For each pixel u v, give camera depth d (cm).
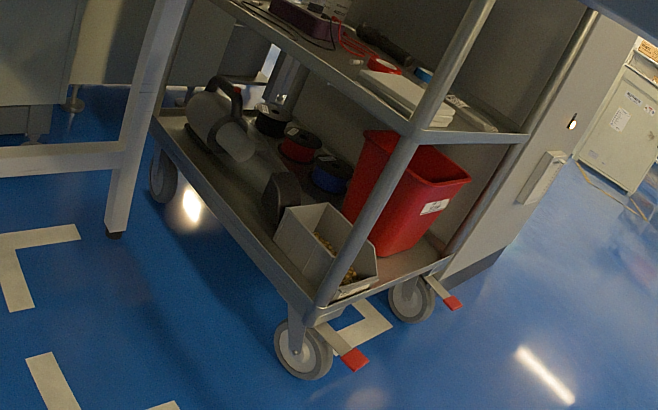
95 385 63.0
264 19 85.4
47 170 70.9
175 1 68.7
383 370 93.3
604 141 381.6
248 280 100.0
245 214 87.5
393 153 59.9
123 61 124.8
